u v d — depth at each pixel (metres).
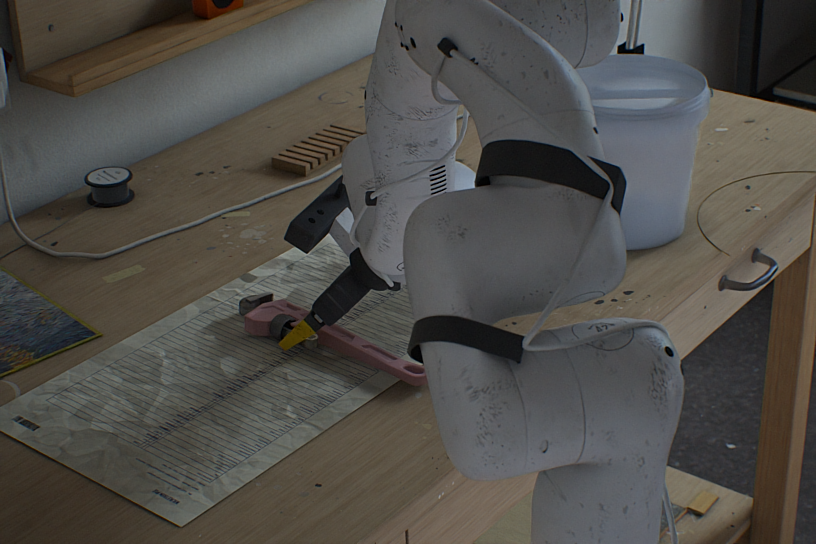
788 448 2.428
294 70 2.420
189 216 2.018
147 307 1.804
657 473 1.087
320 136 2.202
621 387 1.045
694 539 2.482
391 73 1.309
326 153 2.149
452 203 1.061
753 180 2.071
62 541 1.416
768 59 3.883
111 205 2.048
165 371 1.673
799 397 2.395
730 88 3.746
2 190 2.013
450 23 1.107
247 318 1.720
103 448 1.545
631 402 1.048
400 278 1.594
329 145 2.173
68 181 2.101
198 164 2.166
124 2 2.054
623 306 1.776
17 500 1.474
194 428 1.573
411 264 1.072
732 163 2.121
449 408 1.044
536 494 1.130
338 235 1.620
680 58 3.486
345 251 1.628
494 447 1.027
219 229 1.982
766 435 2.445
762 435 2.449
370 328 1.744
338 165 2.136
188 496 1.470
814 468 3.021
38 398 1.631
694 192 2.042
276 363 1.682
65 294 1.838
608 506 1.084
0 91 1.882
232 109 2.329
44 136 2.046
